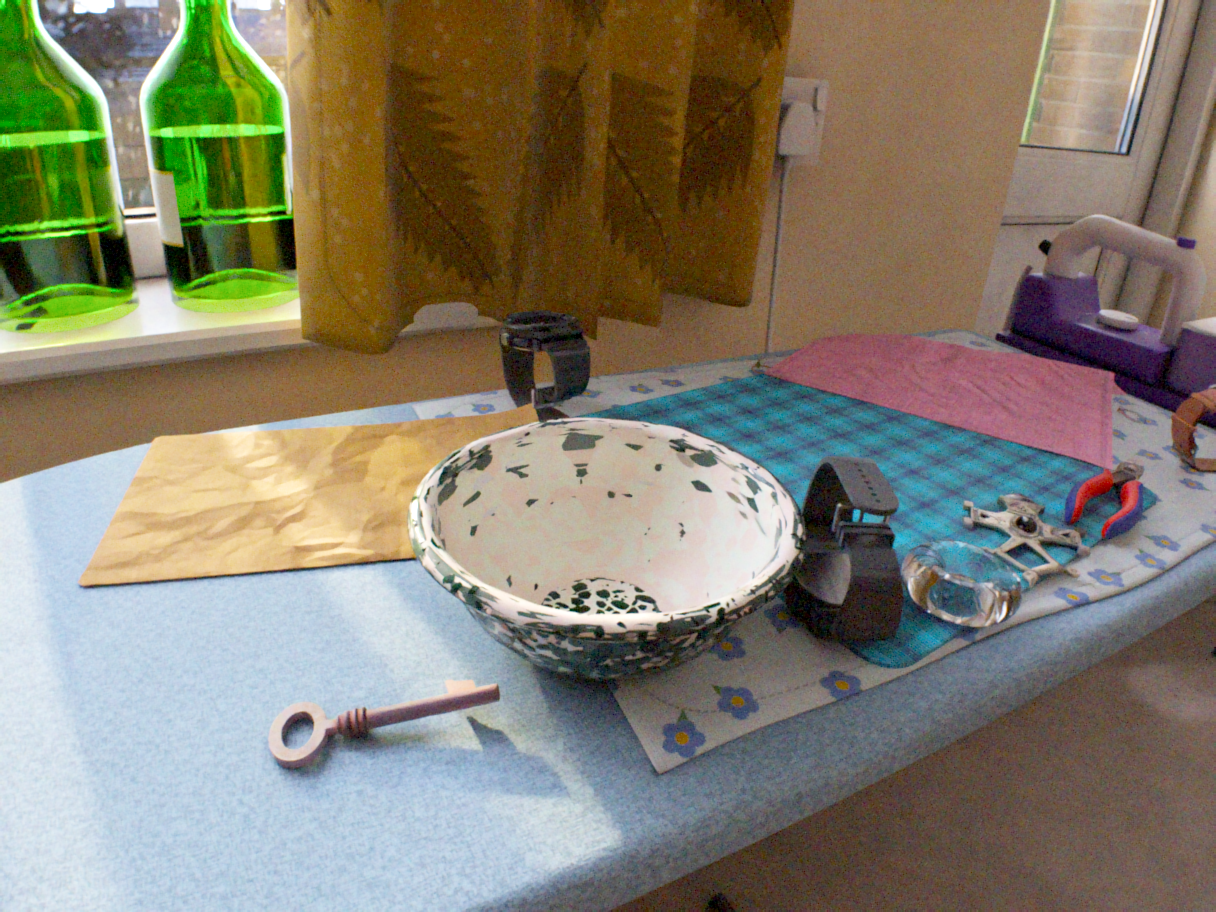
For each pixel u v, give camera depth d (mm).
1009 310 800
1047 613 358
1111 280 1646
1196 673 1606
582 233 629
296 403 693
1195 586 394
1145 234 661
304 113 530
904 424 542
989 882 1155
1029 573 374
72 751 257
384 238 561
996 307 1515
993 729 1452
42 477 421
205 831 235
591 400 555
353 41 494
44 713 271
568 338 486
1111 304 1687
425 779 260
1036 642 340
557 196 638
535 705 294
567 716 290
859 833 1236
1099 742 1424
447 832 242
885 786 1324
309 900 218
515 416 514
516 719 287
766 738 285
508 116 591
